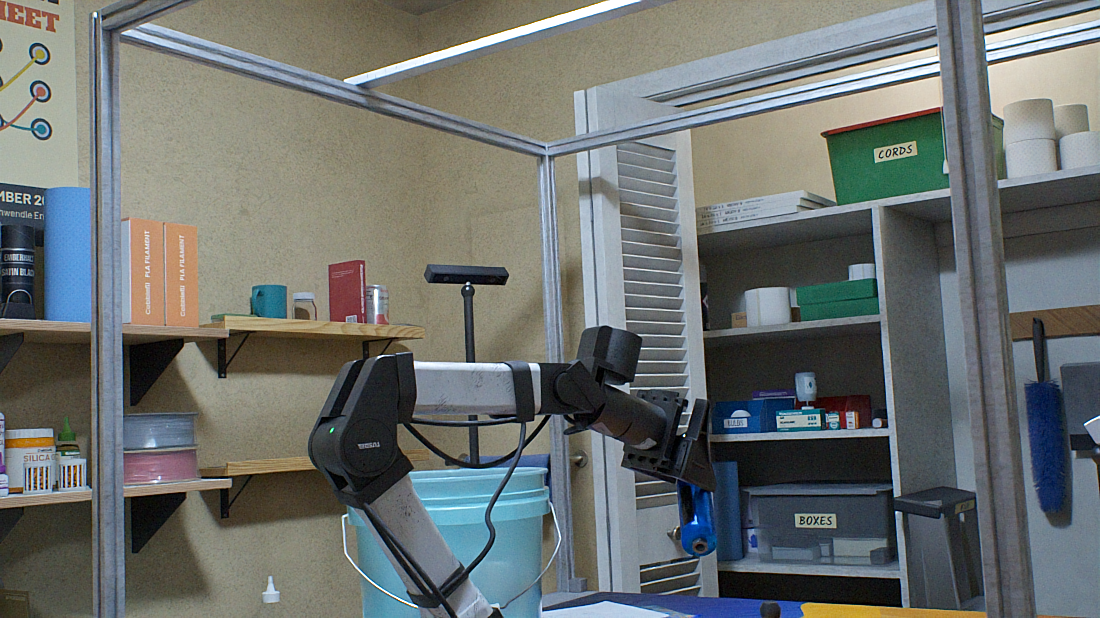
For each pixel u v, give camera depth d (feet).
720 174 11.675
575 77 9.666
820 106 11.057
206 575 8.324
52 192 7.073
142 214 8.192
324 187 9.647
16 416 7.297
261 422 8.866
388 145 10.332
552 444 7.895
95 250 5.122
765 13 8.624
